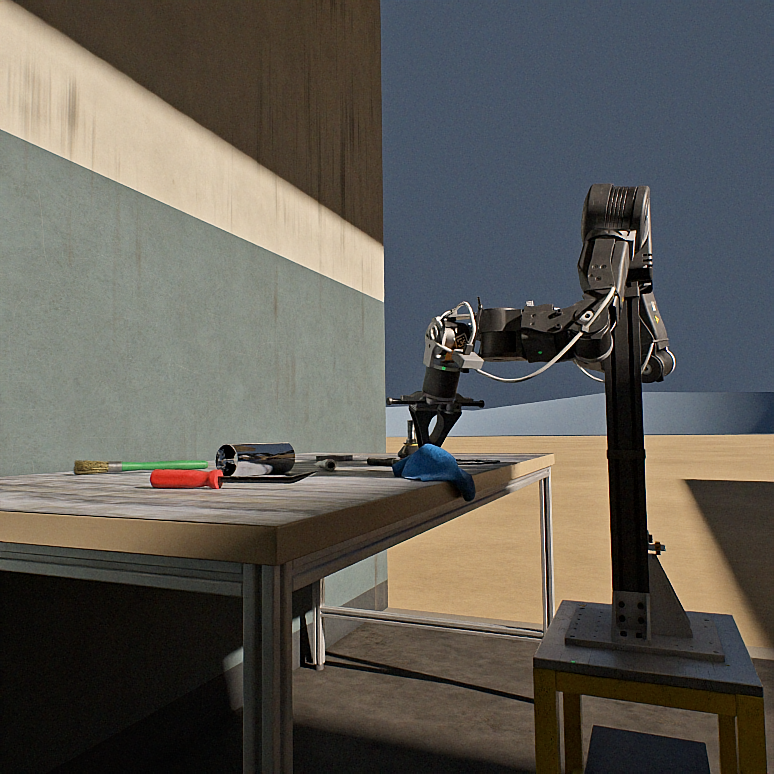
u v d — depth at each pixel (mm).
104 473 1270
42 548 666
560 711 1867
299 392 2314
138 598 1569
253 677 556
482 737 1717
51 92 1392
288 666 570
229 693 1881
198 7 1866
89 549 627
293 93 2353
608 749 1152
